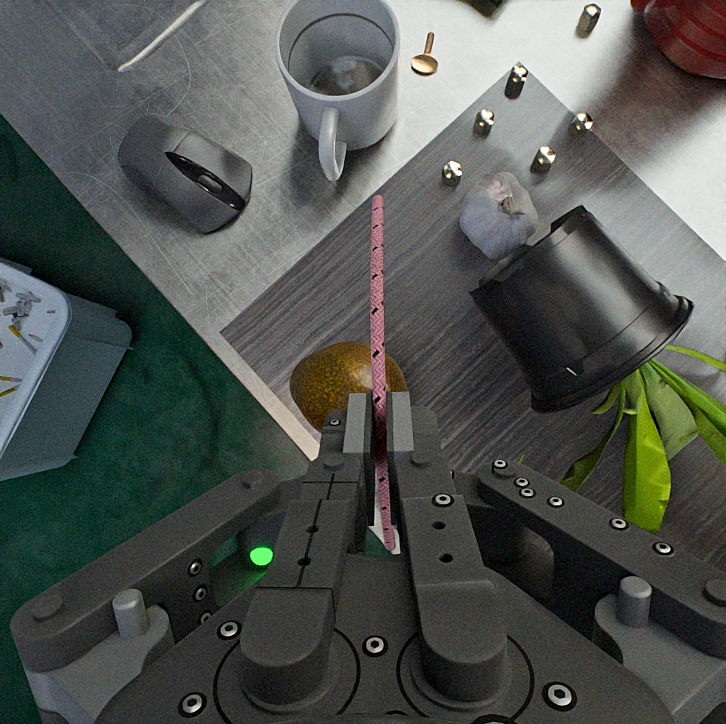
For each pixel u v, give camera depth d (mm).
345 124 444
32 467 1229
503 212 438
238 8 519
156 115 494
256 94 512
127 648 111
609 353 365
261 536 142
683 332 472
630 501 410
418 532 116
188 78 518
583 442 471
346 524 122
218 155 487
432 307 487
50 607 109
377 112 443
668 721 87
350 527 128
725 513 460
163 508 1357
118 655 110
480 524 141
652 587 108
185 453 1363
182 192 482
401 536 152
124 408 1381
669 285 476
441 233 492
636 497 404
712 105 485
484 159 494
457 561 109
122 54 519
